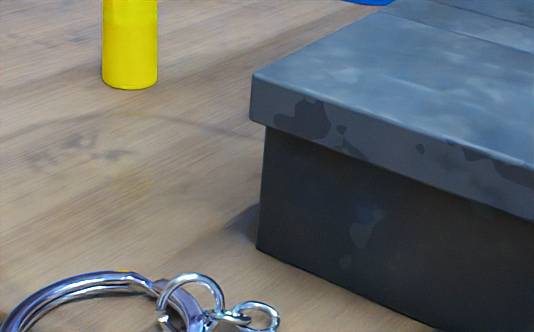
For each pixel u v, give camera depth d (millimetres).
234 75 271
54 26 293
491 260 161
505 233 157
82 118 239
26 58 269
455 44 188
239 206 207
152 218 199
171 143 230
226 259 188
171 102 251
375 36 188
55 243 188
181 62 276
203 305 174
